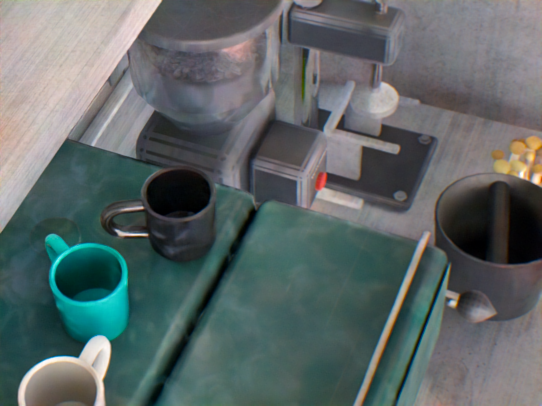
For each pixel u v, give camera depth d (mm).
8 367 891
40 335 908
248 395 841
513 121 1519
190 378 859
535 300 1286
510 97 1495
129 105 1526
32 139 765
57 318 917
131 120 1546
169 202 958
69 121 798
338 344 859
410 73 1552
